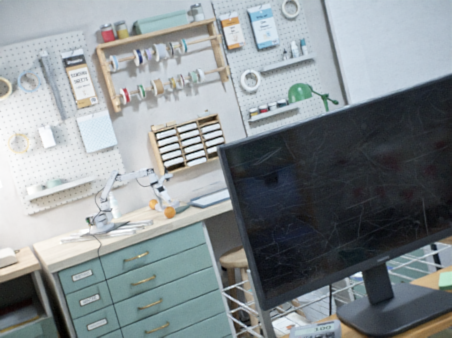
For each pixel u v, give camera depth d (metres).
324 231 1.268
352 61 3.552
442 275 1.430
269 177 1.222
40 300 2.961
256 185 1.213
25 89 3.027
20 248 3.123
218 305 2.841
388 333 1.226
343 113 1.273
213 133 3.340
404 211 1.331
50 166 3.133
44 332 2.690
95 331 2.656
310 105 3.616
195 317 2.806
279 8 3.527
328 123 1.262
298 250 1.249
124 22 3.178
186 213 2.828
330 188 1.269
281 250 1.236
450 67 3.755
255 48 3.486
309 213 1.255
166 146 3.291
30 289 3.114
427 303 1.305
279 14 3.528
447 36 3.737
